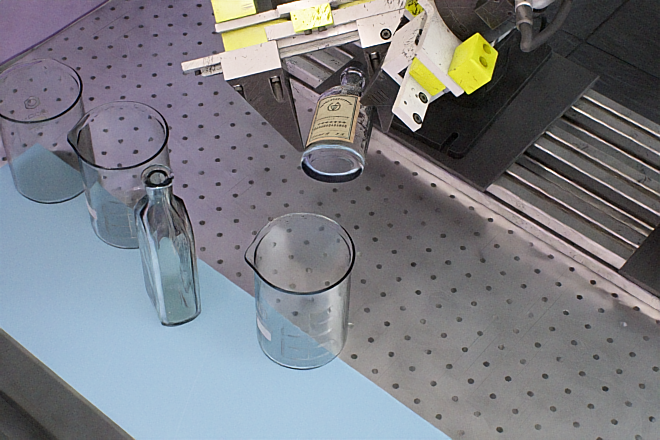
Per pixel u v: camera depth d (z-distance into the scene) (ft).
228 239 3.895
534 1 2.380
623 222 3.970
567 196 3.878
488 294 3.766
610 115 4.173
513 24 2.455
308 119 4.282
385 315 3.702
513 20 2.435
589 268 3.837
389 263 3.842
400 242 3.903
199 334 3.630
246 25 2.713
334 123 2.728
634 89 8.543
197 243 3.881
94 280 3.760
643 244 3.722
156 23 4.622
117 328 3.638
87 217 3.936
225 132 4.228
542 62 4.243
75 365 3.544
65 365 3.543
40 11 4.434
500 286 3.789
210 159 4.137
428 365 3.580
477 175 3.906
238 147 4.179
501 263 3.852
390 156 4.166
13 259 3.810
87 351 3.579
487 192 3.988
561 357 3.613
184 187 4.071
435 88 2.421
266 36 2.702
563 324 3.694
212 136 4.213
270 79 2.733
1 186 4.021
